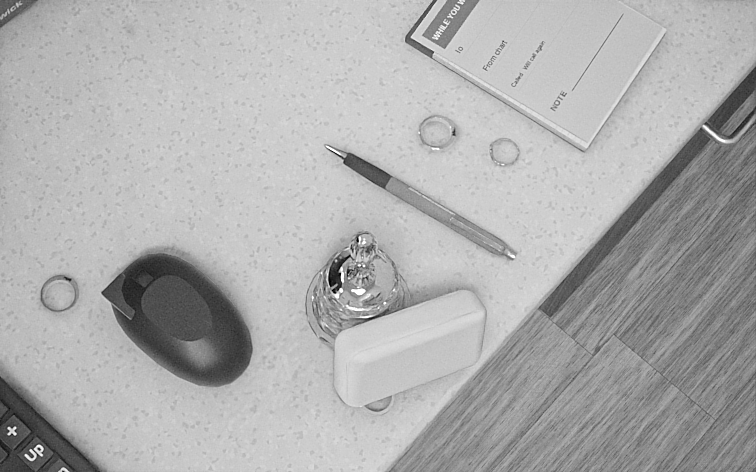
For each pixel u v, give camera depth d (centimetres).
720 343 167.8
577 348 167.0
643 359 166.9
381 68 96.2
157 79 95.4
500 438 163.4
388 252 92.2
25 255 91.3
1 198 92.4
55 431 86.2
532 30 96.5
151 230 92.1
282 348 90.0
